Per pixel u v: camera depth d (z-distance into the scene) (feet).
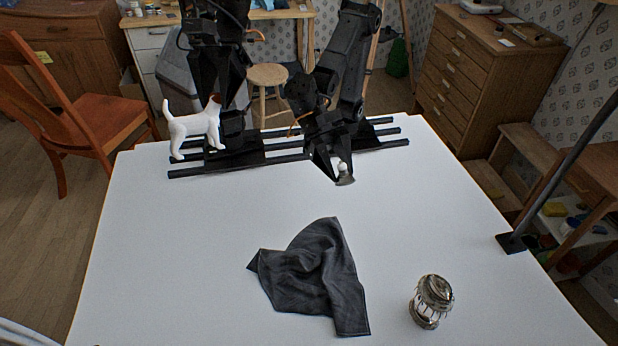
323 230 2.915
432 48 6.789
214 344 2.230
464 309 2.451
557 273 5.357
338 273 2.622
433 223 3.020
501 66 5.159
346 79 3.276
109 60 7.547
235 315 2.375
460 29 5.816
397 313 2.418
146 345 2.204
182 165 3.476
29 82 7.566
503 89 5.494
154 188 3.232
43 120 5.268
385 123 4.114
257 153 3.519
